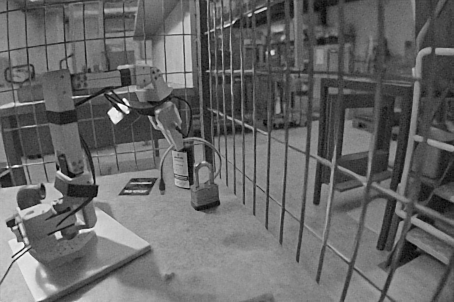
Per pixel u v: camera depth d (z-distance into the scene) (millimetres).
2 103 6806
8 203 513
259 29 13536
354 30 7691
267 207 452
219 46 4033
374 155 228
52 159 3095
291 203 1960
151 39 2080
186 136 453
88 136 864
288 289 307
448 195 1100
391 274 212
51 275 303
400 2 5885
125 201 542
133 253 364
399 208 1074
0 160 3094
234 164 579
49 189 594
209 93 726
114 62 9085
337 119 267
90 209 375
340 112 264
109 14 21500
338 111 264
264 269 345
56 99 311
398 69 6466
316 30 8592
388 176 1853
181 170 583
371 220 1651
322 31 8380
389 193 217
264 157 2992
